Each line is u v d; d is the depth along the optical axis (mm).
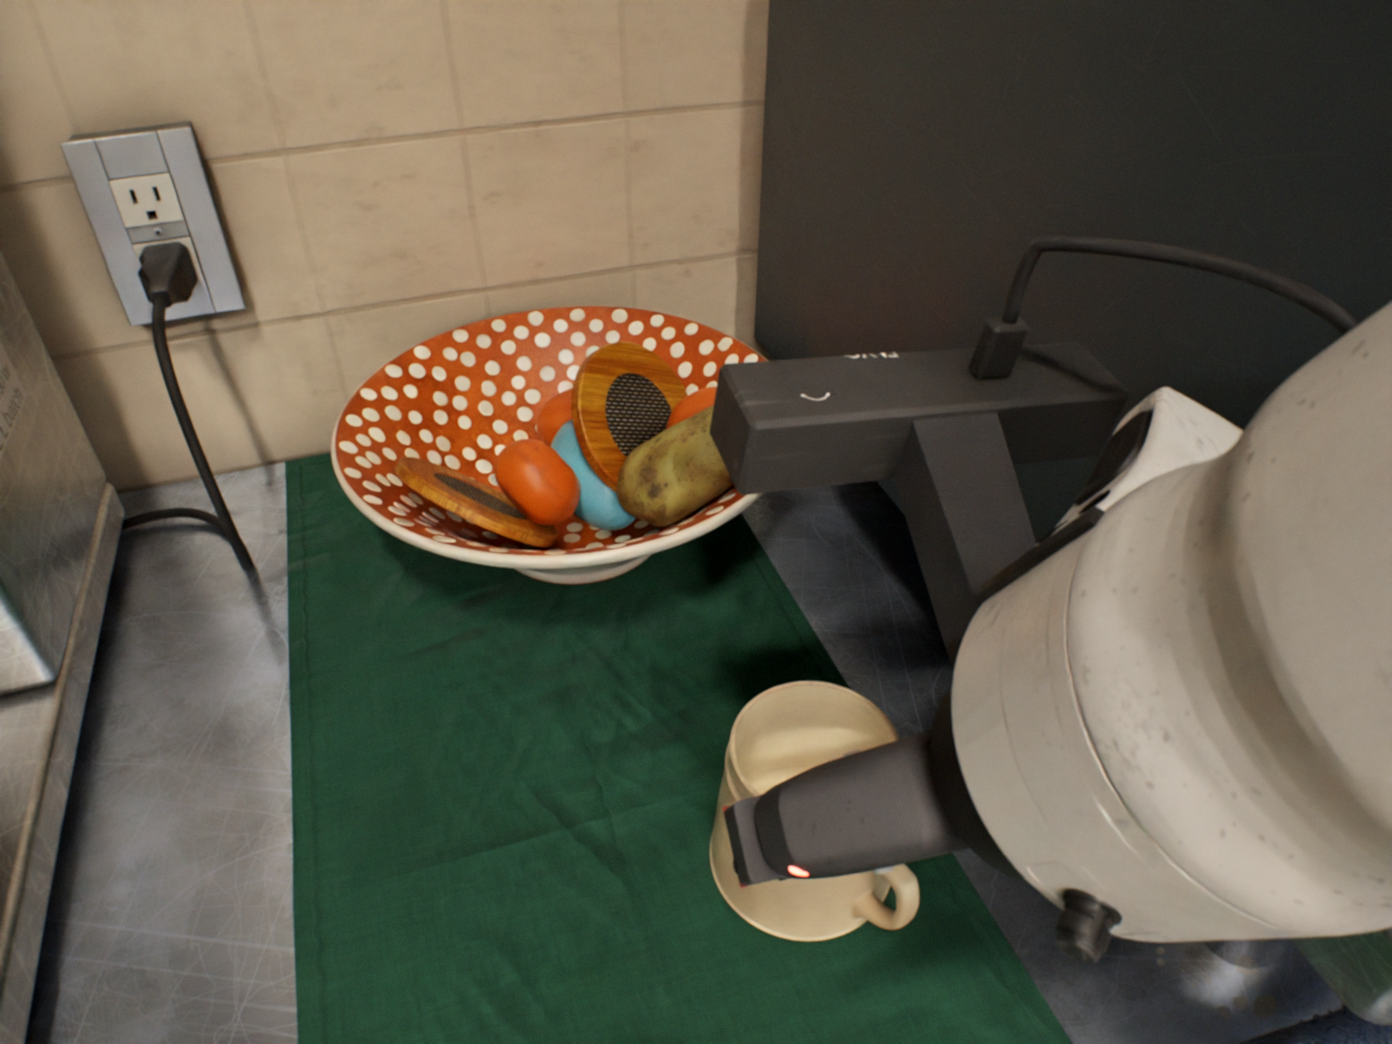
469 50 558
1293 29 239
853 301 515
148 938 397
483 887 418
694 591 572
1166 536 149
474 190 611
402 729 488
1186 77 275
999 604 198
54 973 383
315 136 558
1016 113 353
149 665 523
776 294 617
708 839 438
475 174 605
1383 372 109
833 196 511
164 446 643
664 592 571
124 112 515
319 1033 366
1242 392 282
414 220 609
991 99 365
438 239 622
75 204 534
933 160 413
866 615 557
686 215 672
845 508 638
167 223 538
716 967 390
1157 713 143
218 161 548
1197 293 290
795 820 245
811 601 567
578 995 380
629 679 516
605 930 402
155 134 508
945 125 399
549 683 513
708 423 488
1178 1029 368
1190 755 138
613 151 626
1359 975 291
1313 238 248
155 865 424
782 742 435
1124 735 147
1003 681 181
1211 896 148
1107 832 158
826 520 628
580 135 612
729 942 398
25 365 493
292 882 419
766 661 527
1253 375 276
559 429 577
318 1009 374
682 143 639
